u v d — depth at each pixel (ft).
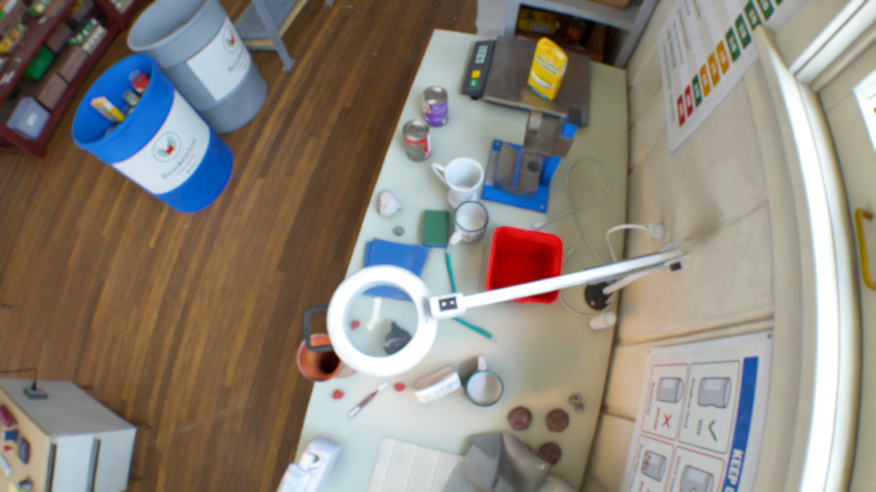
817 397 0.783
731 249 1.638
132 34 4.748
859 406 0.746
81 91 8.230
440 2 8.027
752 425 1.137
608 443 2.491
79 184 7.078
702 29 2.055
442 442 2.721
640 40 3.475
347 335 2.038
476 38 3.924
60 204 6.953
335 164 6.710
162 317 5.974
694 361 1.723
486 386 2.817
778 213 1.244
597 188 3.299
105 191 6.928
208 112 6.359
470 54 3.844
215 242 6.366
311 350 1.999
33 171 7.437
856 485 0.636
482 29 7.615
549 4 3.408
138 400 5.508
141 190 6.843
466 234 2.993
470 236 3.025
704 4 2.003
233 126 6.982
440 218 3.154
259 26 7.059
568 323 2.953
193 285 6.136
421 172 3.409
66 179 7.179
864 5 0.695
